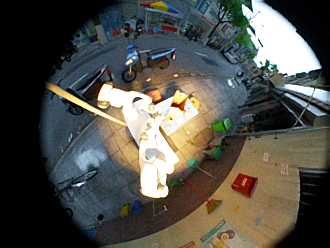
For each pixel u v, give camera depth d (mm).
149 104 579
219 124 1769
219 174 1093
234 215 279
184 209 668
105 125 876
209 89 2342
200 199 771
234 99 3288
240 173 731
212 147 1649
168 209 730
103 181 590
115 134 989
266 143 805
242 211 269
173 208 736
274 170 359
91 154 574
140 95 462
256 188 400
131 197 829
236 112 3090
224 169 1129
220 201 539
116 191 691
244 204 333
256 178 470
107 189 575
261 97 2929
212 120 2130
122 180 865
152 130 456
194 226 330
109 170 764
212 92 2388
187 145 1660
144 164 343
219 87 2728
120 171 901
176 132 1590
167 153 1008
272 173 358
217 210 461
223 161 1350
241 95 4292
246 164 862
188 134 1711
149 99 553
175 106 1068
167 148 1020
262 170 529
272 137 748
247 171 734
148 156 881
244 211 253
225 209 420
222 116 2408
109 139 902
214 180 1027
